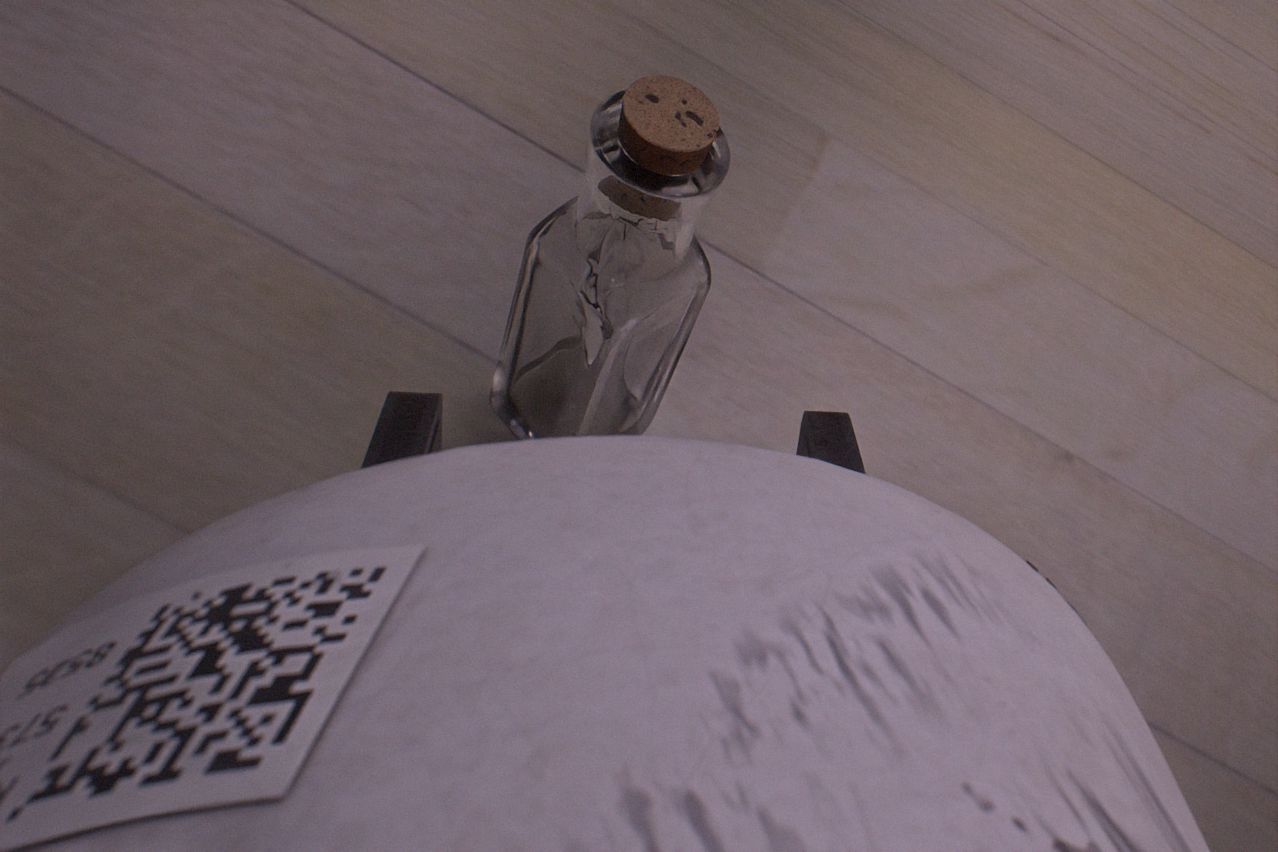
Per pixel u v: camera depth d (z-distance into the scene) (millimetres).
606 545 58
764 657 54
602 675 51
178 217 170
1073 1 320
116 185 169
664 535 60
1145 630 203
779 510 65
